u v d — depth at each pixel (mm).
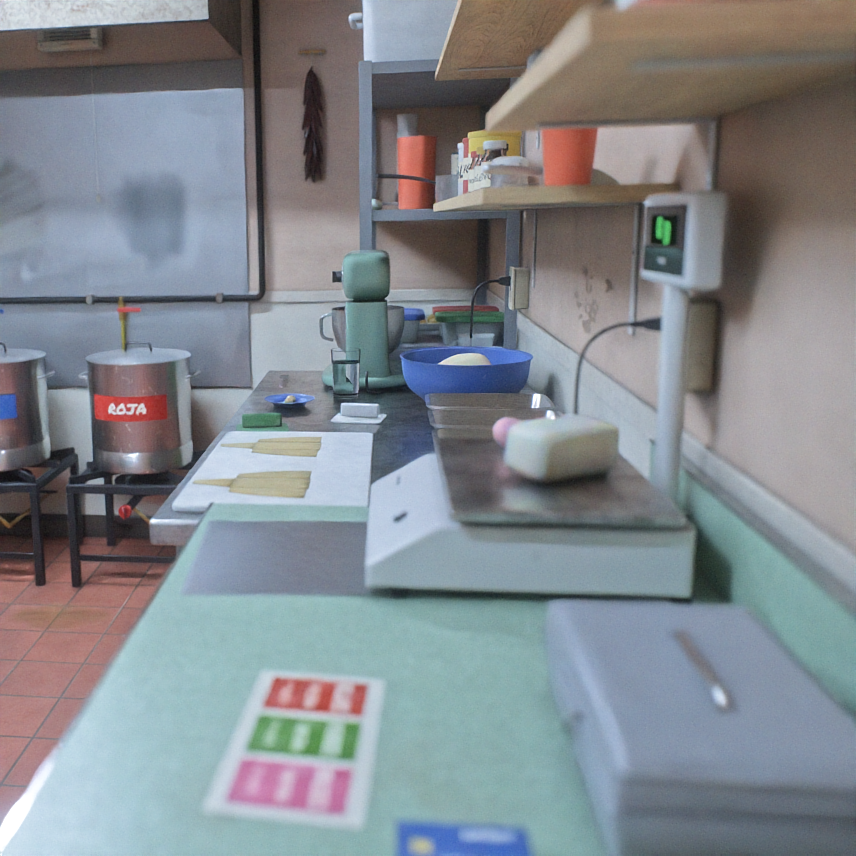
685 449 1126
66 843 597
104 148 3568
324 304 3577
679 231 948
